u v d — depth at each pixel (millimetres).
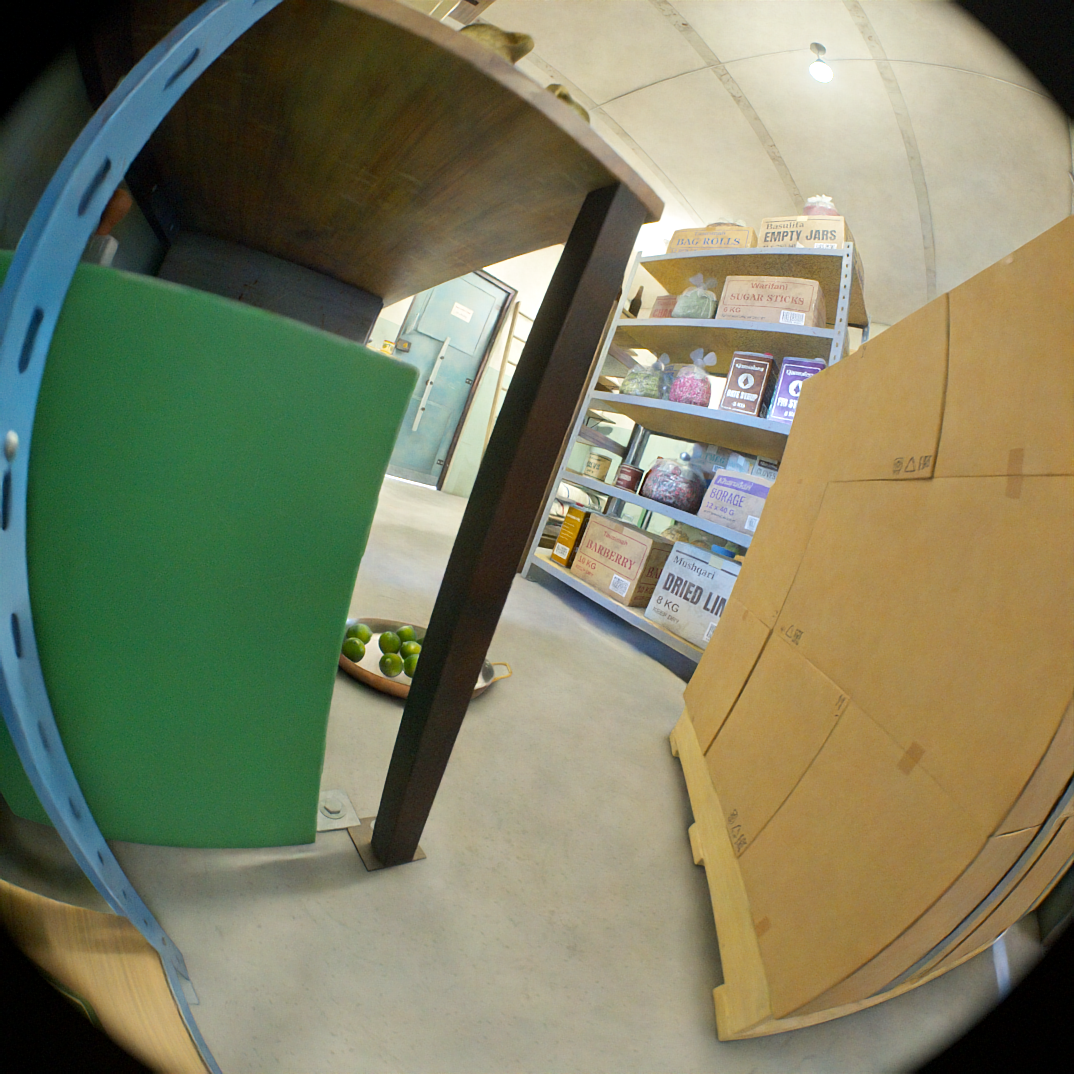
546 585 1890
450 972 233
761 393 1270
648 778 691
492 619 324
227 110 175
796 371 1166
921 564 299
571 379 297
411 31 121
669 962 280
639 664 1293
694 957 286
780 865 293
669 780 698
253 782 274
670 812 597
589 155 237
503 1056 137
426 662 328
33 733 53
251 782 273
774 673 533
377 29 115
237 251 559
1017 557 169
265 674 264
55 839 103
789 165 1506
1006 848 79
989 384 220
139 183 223
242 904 210
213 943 146
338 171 313
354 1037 118
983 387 230
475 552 302
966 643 205
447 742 339
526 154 255
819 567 518
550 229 373
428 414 3548
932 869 119
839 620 424
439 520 2477
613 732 835
